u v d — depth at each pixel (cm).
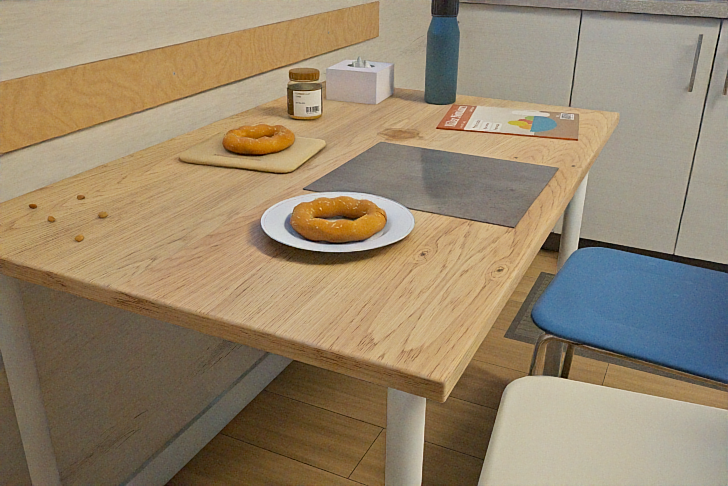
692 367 116.5
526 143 132.4
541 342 130.8
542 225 96.9
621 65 224.8
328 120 145.8
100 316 128.6
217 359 165.8
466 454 164.0
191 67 136.8
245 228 94.9
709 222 230.6
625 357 123.7
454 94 159.3
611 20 221.3
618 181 238.4
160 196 105.3
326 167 118.4
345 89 160.0
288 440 167.7
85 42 114.0
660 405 106.6
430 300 77.5
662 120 225.5
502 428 101.2
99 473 136.3
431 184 110.7
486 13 237.0
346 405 179.9
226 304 76.2
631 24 219.3
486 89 246.5
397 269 84.3
